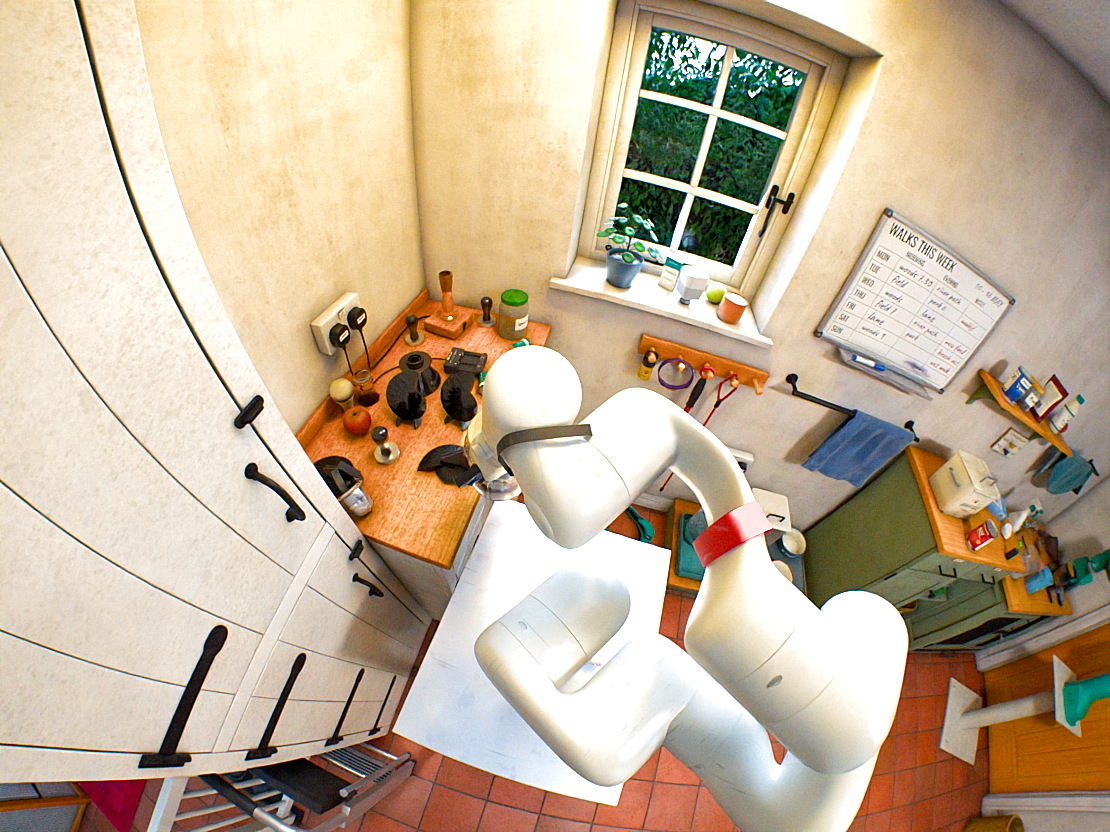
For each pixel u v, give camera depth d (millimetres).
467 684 521
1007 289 545
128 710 184
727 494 242
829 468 1178
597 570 362
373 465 797
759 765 212
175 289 224
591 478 248
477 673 534
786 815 160
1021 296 526
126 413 203
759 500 1351
